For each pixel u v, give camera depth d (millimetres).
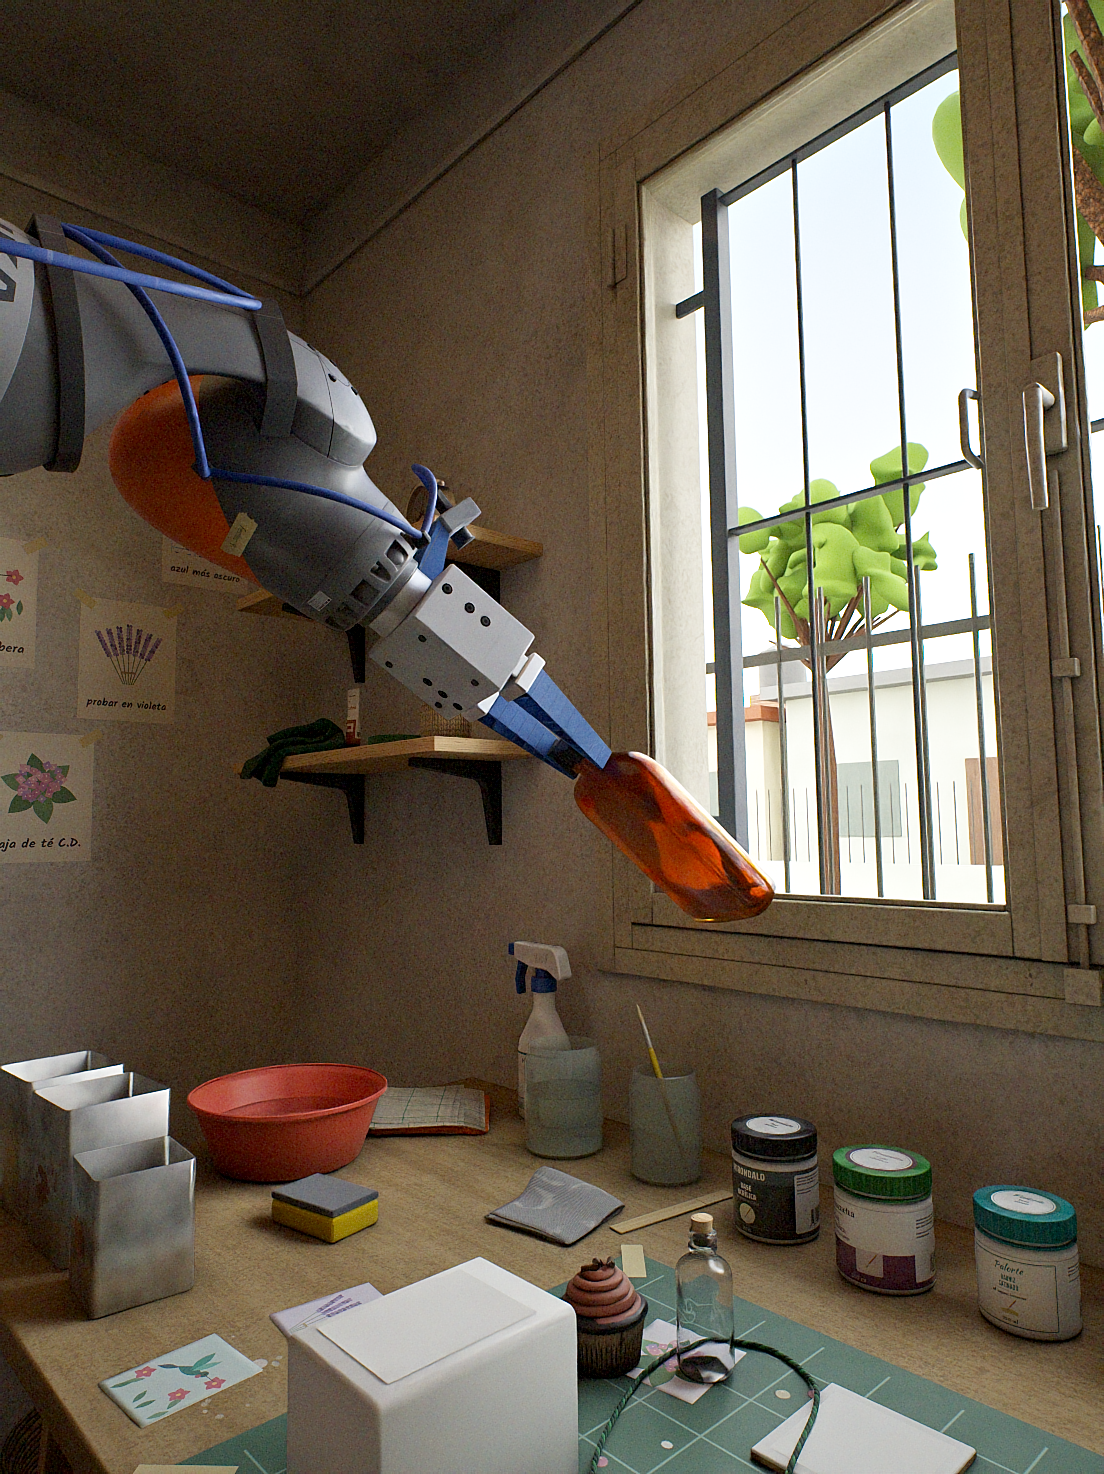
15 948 1548
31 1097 914
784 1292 754
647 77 1280
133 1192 747
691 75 1205
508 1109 1253
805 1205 842
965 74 926
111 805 1667
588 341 1322
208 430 582
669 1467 545
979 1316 713
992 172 901
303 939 1863
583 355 1346
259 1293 763
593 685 1279
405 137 1737
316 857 1842
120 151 1767
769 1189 841
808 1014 1023
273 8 1479
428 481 685
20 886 1559
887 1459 541
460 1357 494
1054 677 826
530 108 1466
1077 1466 542
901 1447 551
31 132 1661
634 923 1208
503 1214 895
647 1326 699
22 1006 1548
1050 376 839
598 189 1323
